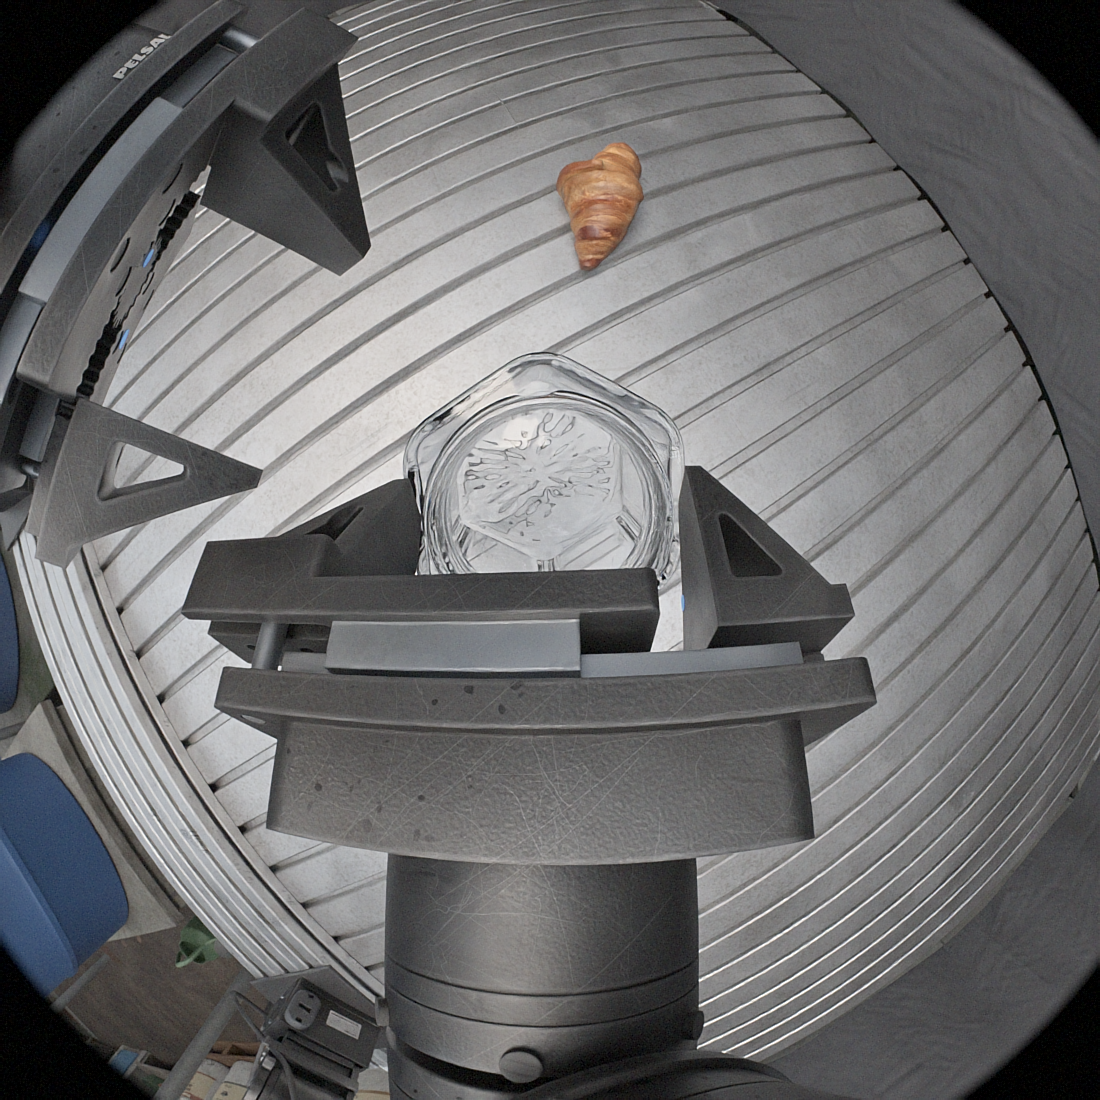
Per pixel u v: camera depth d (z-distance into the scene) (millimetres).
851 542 372
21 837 446
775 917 370
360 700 65
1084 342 288
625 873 59
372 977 353
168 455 75
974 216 334
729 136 371
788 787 58
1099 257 198
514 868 57
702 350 367
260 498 356
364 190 358
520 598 72
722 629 96
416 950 54
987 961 295
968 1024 222
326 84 59
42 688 765
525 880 56
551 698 64
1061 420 379
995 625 378
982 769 379
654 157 367
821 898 372
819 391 371
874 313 386
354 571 92
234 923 313
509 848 56
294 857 367
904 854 375
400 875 63
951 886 379
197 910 311
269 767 355
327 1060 232
